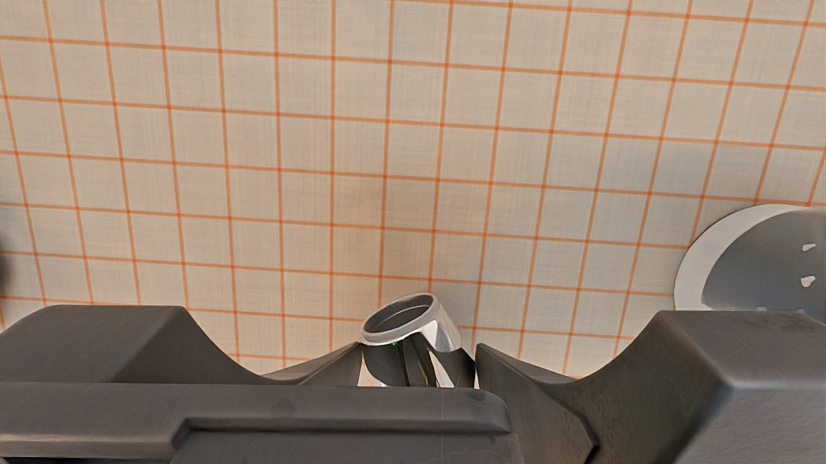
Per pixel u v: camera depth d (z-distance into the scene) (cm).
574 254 15.9
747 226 13.9
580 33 13.8
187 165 15.3
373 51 14.1
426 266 16.1
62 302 16.9
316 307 16.7
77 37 14.2
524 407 8.4
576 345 16.9
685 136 14.6
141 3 13.9
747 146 14.7
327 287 16.4
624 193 15.2
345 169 15.2
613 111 14.5
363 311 16.7
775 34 13.7
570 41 13.9
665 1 13.5
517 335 16.8
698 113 14.4
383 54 14.1
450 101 14.5
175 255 16.2
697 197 15.2
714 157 14.8
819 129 14.5
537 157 14.9
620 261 15.9
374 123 14.7
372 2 13.7
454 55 14.1
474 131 14.7
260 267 16.3
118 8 13.9
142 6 13.9
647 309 16.4
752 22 13.6
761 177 15.0
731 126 14.5
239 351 17.3
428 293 15.2
